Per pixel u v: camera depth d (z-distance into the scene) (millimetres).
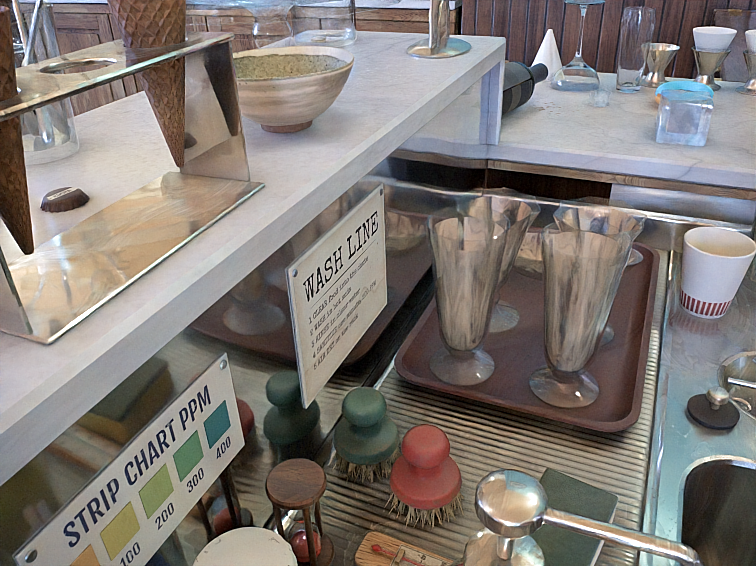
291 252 483
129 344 311
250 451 481
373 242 623
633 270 868
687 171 896
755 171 862
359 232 588
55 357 288
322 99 524
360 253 599
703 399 638
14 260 364
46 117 511
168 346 370
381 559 494
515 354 720
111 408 336
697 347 726
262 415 488
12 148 291
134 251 368
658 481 563
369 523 537
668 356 713
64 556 321
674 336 745
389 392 680
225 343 424
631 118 1073
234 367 439
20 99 277
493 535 311
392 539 509
